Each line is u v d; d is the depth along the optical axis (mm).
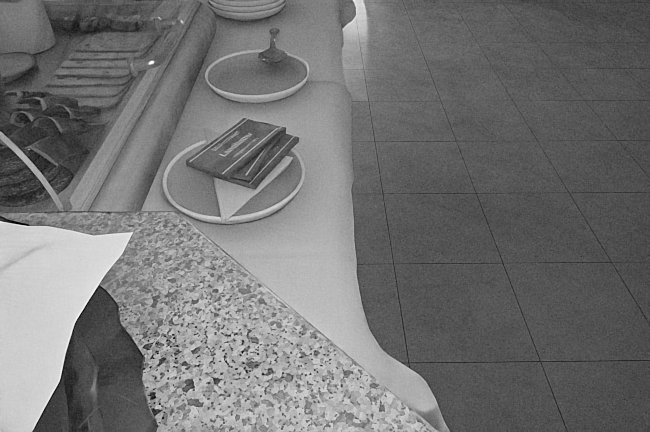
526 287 1363
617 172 1771
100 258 194
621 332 1252
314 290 401
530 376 1158
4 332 184
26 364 173
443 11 3027
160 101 546
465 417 1082
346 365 185
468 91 2236
